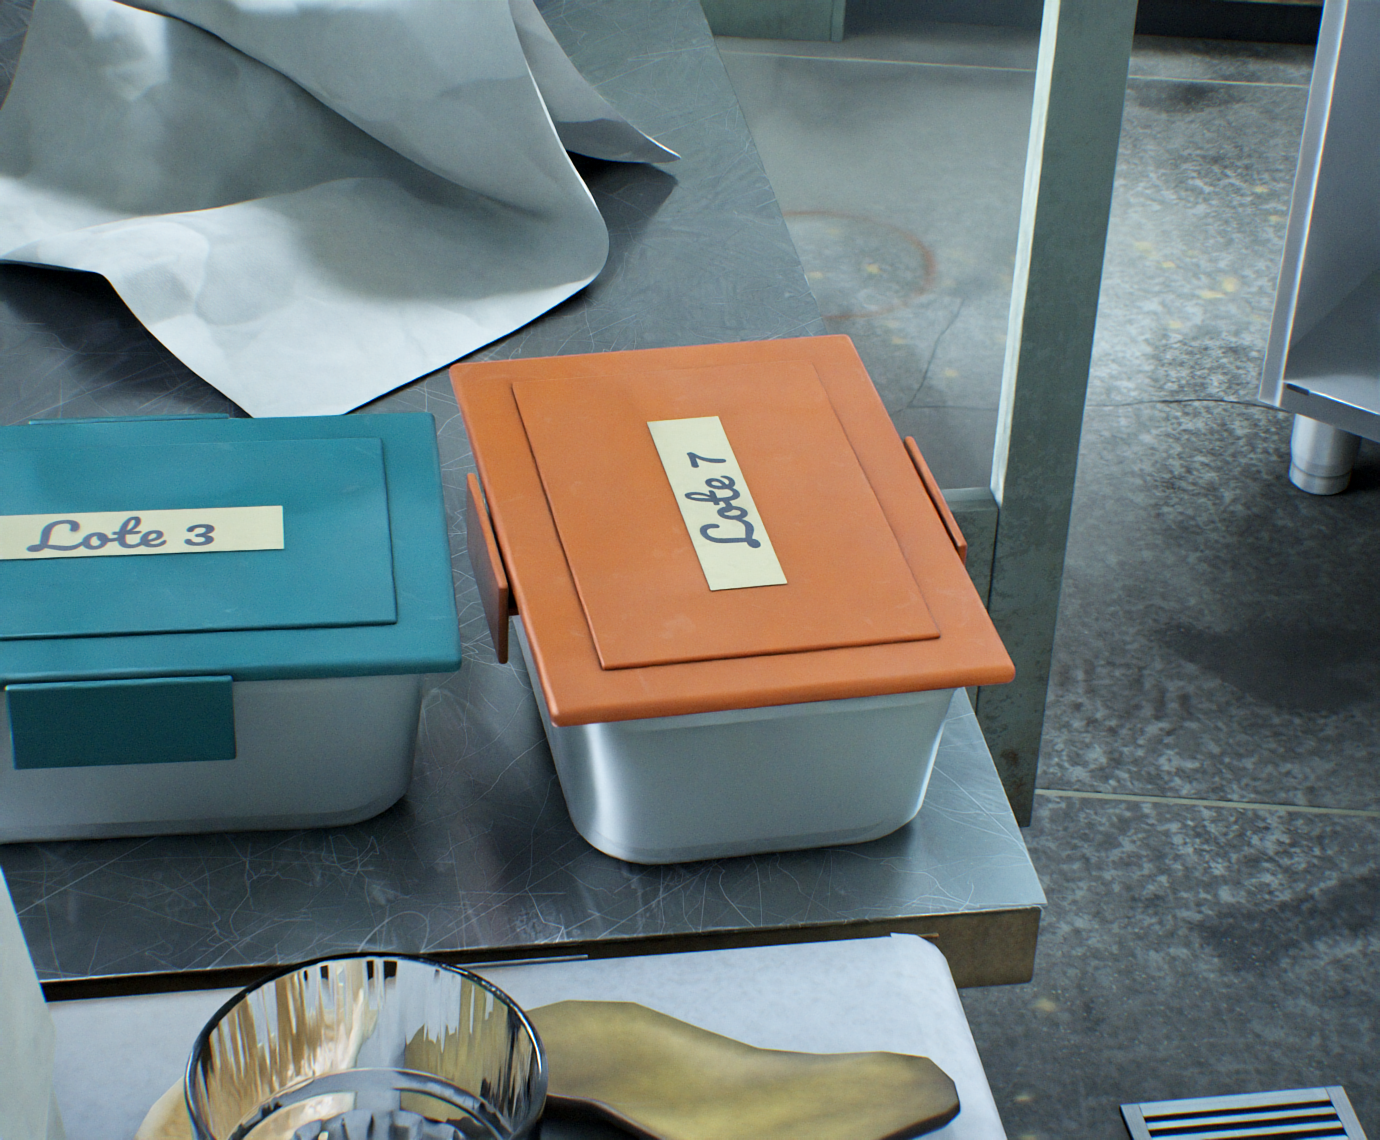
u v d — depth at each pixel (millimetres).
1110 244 3002
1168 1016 2115
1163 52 3358
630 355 991
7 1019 540
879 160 3128
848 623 873
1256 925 2195
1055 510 2096
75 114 1221
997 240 3000
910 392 2766
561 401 964
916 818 919
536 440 945
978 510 2087
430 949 864
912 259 2964
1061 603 2508
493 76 1138
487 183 1163
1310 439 2622
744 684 851
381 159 1238
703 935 878
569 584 886
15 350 1117
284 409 1081
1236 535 2598
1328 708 2406
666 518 913
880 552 902
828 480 933
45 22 1222
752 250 1196
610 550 898
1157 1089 2057
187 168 1208
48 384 1099
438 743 940
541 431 949
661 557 896
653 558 896
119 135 1205
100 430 943
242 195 1206
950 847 909
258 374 1092
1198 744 2363
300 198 1169
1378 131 2595
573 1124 783
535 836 906
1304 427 2623
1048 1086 2056
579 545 900
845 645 866
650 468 934
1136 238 3014
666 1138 759
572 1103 771
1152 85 3290
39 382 1099
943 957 853
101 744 853
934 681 858
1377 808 2308
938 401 2755
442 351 1121
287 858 894
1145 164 3142
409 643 860
